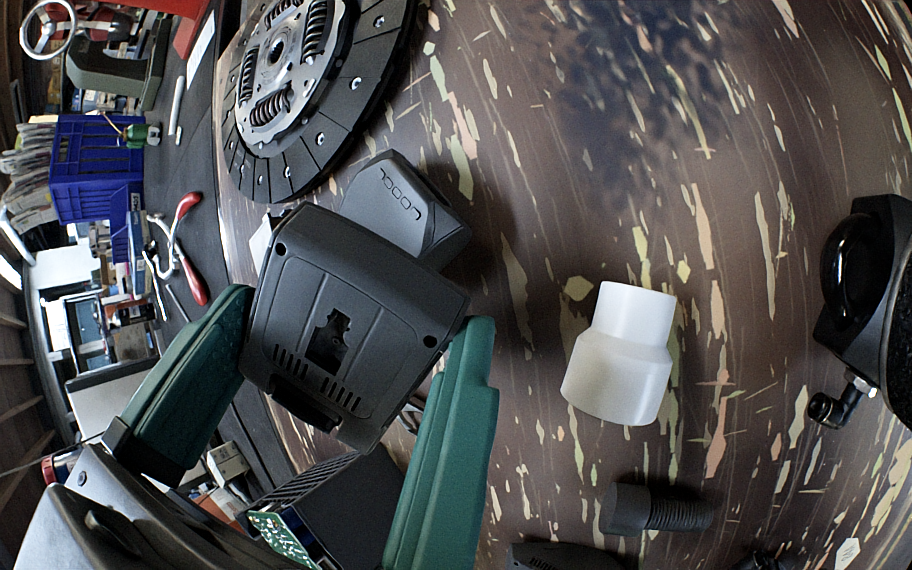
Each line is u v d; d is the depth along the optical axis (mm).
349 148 191
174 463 71
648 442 127
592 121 120
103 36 281
